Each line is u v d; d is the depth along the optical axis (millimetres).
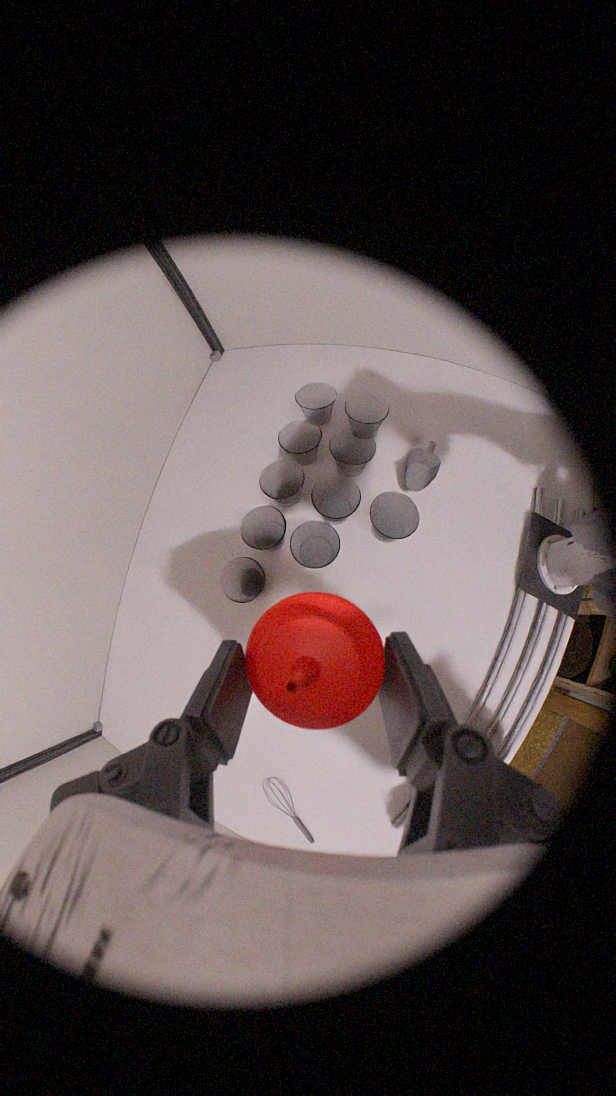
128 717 713
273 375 480
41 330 189
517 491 280
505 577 313
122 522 596
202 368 539
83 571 547
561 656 254
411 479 365
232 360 524
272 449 498
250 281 272
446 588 371
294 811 482
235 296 322
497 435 279
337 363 409
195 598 593
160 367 433
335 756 467
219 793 589
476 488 323
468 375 276
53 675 556
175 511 611
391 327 283
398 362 345
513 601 306
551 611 265
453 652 368
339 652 69
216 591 569
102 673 736
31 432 293
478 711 329
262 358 487
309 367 439
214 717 67
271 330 416
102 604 644
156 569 641
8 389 215
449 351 263
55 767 561
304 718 74
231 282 281
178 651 619
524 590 280
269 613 91
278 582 510
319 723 82
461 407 305
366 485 423
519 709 297
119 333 299
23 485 331
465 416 305
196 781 67
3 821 332
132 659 690
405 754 51
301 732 498
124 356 345
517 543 295
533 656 275
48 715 568
